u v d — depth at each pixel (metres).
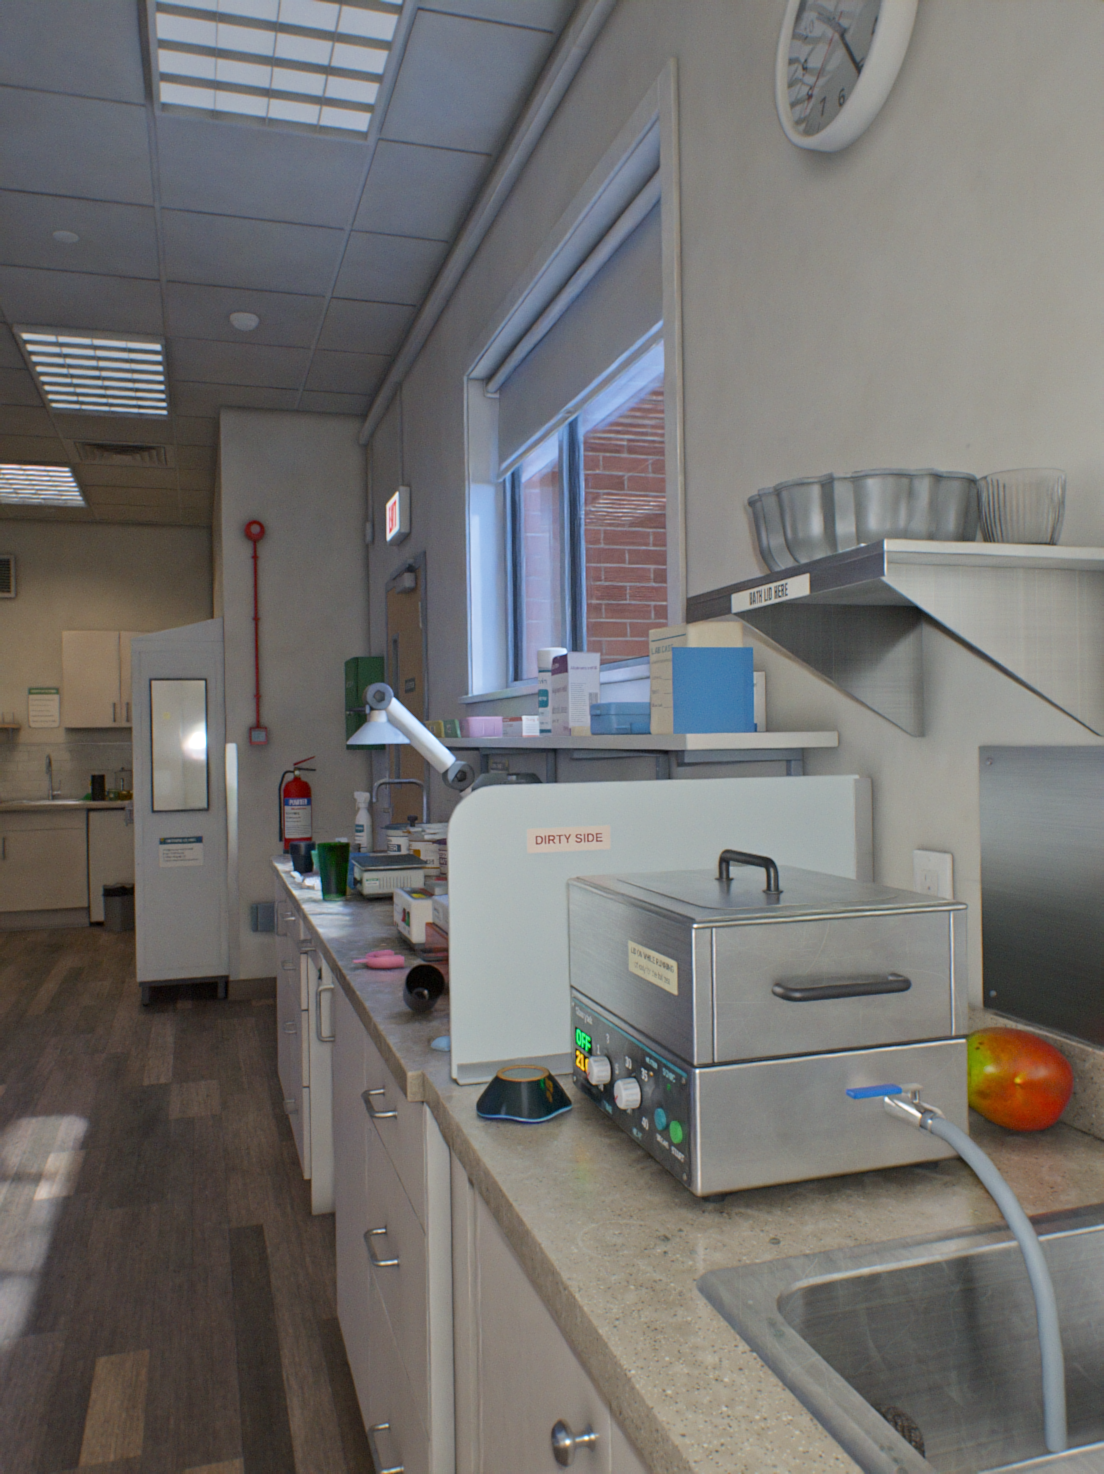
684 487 2.137
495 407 3.827
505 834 1.403
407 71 2.935
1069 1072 1.154
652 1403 0.710
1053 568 1.126
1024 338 1.260
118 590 8.854
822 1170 1.023
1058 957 1.220
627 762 2.446
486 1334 1.290
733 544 1.949
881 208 1.516
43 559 8.692
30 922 8.181
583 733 2.166
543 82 2.809
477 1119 1.244
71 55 2.842
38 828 8.140
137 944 5.712
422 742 2.668
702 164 2.041
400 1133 1.603
